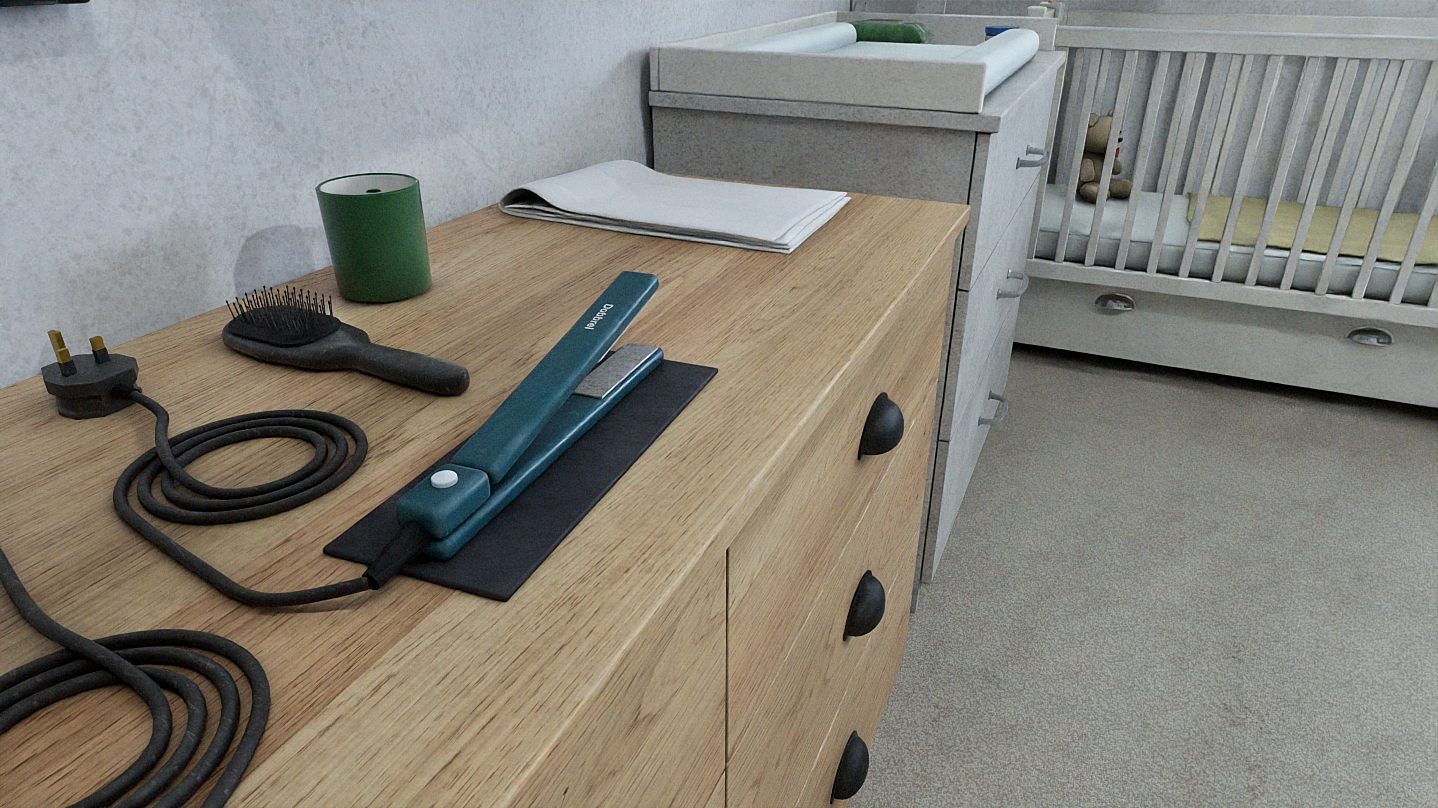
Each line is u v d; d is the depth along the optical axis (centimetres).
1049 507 191.0
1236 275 226.1
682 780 54.3
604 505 50.6
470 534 46.4
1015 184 161.5
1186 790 127.4
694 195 109.4
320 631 41.3
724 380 65.2
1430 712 140.9
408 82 95.2
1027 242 207.3
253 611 42.5
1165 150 273.1
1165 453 211.7
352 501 50.8
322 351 65.6
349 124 89.1
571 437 55.0
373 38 89.9
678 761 53.0
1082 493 196.0
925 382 110.6
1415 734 136.9
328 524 48.8
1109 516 188.2
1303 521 187.1
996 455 210.4
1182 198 267.7
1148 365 256.2
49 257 66.4
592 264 88.7
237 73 77.2
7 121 62.4
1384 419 227.7
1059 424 224.3
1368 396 227.5
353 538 47.0
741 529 55.8
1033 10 215.9
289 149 83.3
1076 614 160.5
